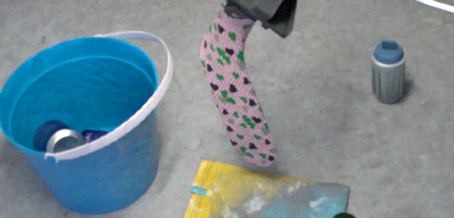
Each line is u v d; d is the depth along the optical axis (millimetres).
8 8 1640
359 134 1309
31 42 1557
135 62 1267
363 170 1258
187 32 1524
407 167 1252
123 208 1260
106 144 1100
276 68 1433
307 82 1401
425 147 1275
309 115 1349
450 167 1242
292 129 1332
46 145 1193
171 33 1528
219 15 1036
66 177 1170
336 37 1470
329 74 1408
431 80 1371
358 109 1345
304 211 1207
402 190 1224
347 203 1219
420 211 1194
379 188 1231
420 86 1365
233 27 1041
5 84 1224
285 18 979
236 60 1074
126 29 1550
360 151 1285
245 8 942
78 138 1200
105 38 1271
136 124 1102
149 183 1275
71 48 1284
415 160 1259
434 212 1189
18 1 1652
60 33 1565
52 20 1596
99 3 1615
